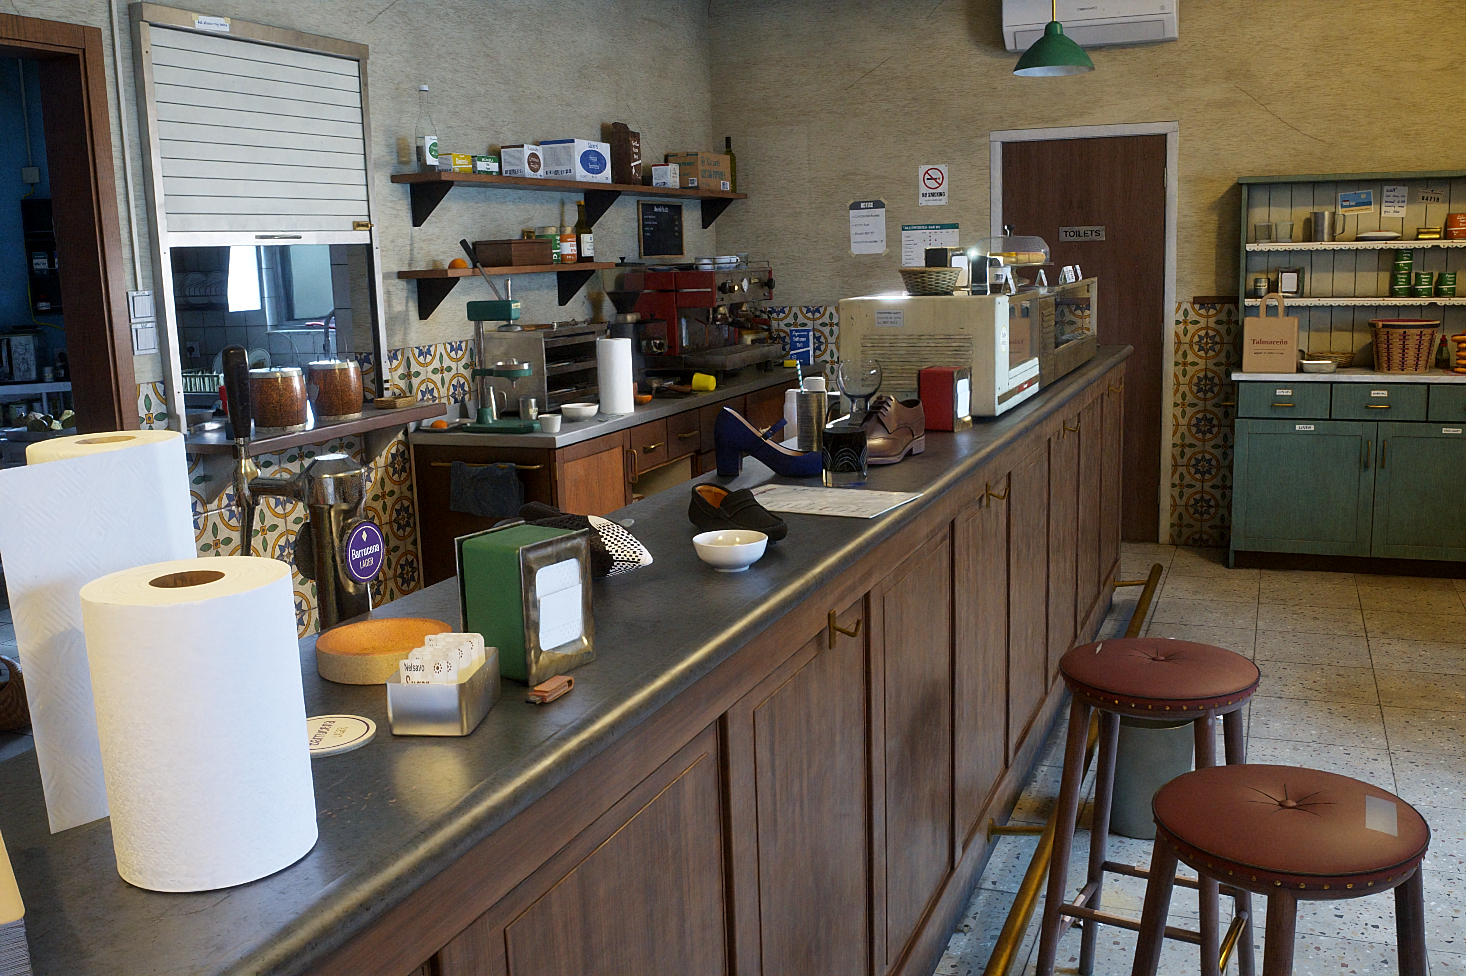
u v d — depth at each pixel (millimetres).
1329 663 4613
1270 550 5896
